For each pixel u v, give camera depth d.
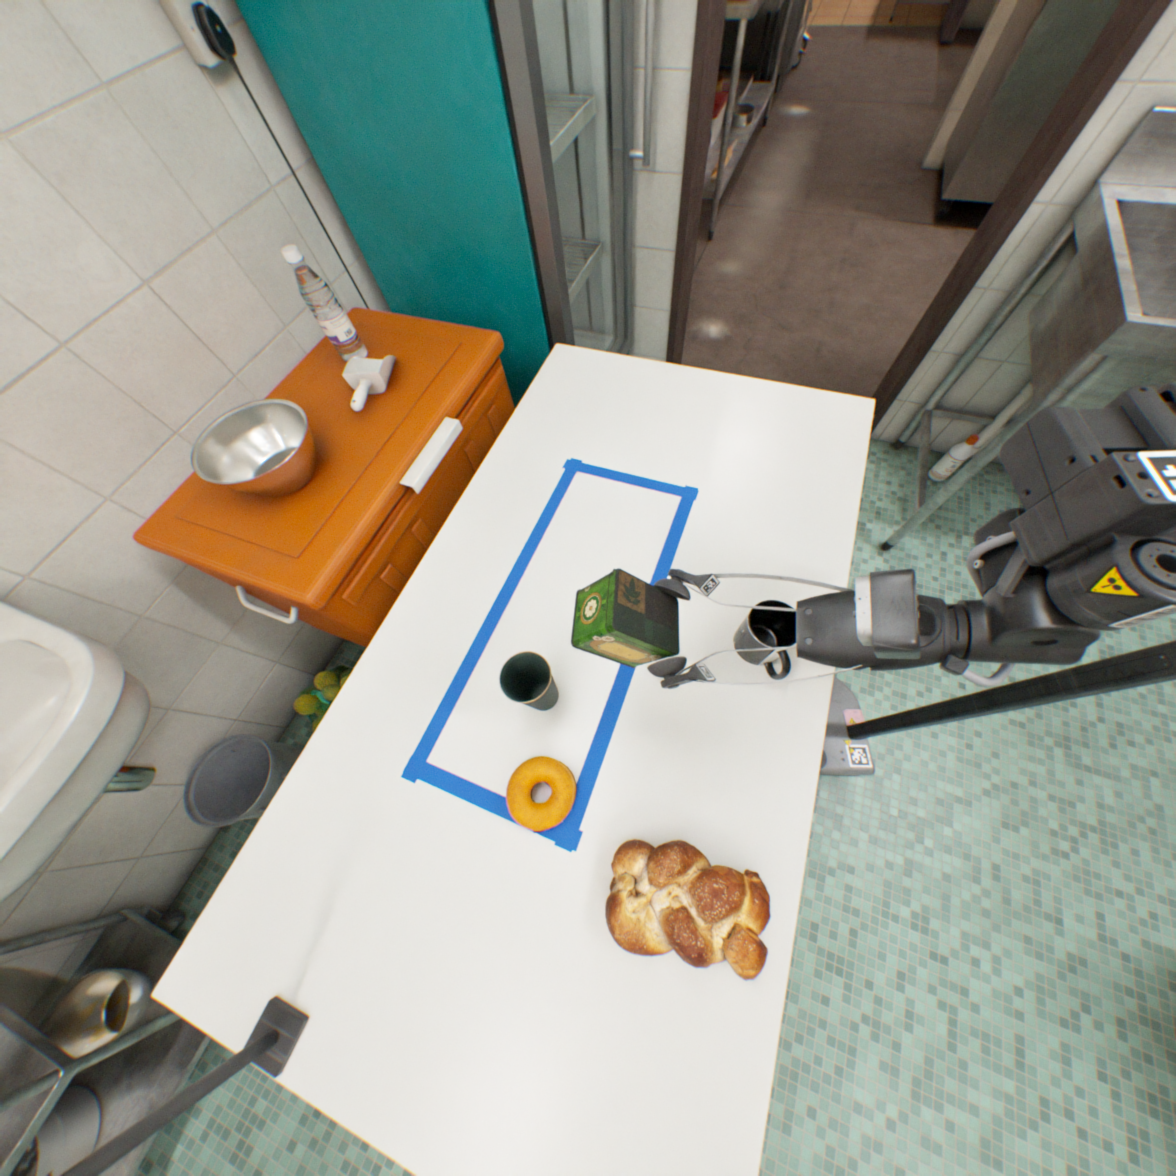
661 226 1.388
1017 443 0.244
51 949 0.983
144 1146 0.879
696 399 0.950
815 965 1.073
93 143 0.696
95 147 0.699
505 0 0.657
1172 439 0.205
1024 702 0.642
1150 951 1.041
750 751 0.628
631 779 0.622
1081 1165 0.903
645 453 0.892
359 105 0.845
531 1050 0.503
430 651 0.732
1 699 0.711
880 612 0.244
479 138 0.824
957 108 2.468
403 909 0.573
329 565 0.744
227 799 1.183
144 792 1.069
